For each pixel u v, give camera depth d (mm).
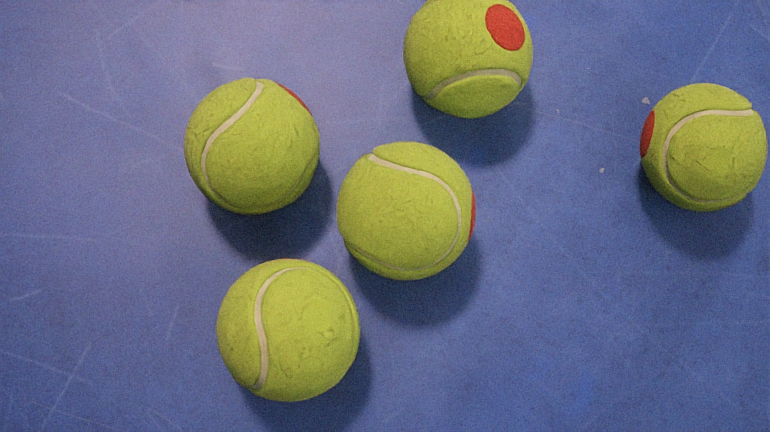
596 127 455
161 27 463
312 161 400
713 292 432
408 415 411
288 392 366
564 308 428
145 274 425
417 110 454
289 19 466
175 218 434
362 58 461
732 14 478
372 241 378
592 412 414
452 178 383
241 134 378
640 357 422
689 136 390
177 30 463
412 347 420
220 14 466
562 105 458
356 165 394
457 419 411
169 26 463
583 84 462
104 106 449
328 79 457
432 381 416
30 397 406
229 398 410
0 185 436
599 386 417
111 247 429
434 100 418
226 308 371
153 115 449
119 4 466
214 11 467
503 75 404
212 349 416
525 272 432
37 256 426
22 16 463
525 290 430
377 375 416
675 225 441
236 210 401
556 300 429
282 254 431
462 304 427
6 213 431
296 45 462
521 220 439
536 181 445
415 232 373
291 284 365
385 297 426
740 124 387
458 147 449
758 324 428
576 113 457
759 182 450
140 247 429
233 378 413
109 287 423
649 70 465
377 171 379
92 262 426
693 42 471
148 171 440
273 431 407
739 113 392
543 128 454
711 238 440
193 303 422
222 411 408
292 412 409
